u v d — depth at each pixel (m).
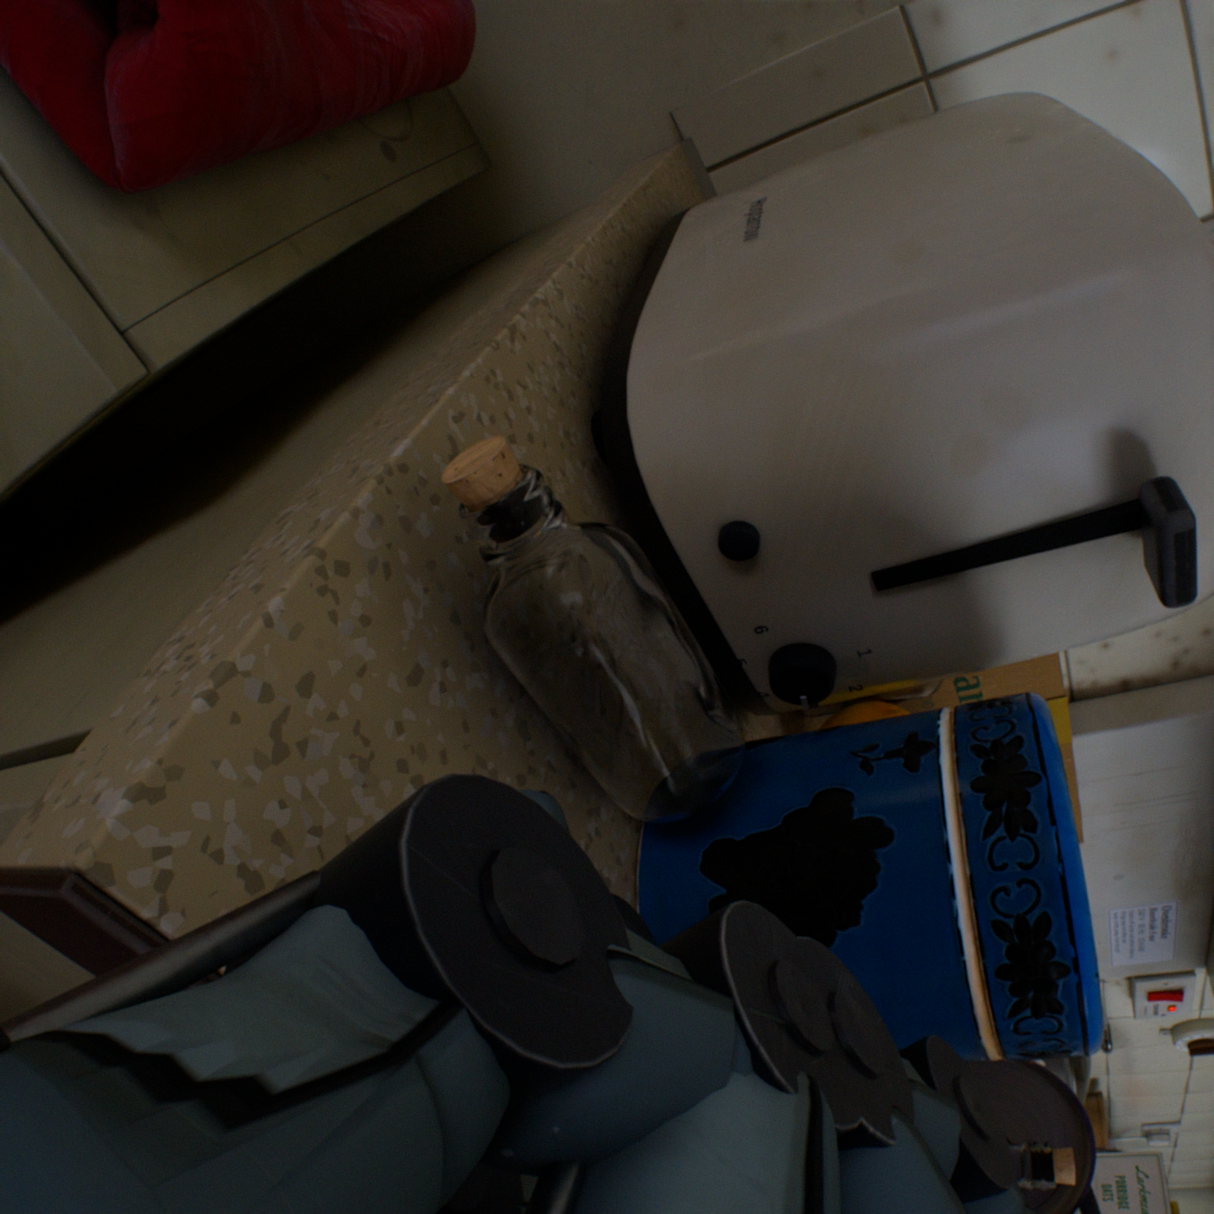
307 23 0.284
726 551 0.238
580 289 0.270
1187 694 0.631
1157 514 0.180
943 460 0.207
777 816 0.201
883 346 0.202
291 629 0.130
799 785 0.205
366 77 0.317
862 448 0.211
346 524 0.148
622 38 0.438
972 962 0.165
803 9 0.405
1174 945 0.855
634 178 0.401
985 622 0.244
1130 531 0.211
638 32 0.433
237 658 0.120
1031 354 0.187
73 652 0.237
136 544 0.342
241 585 0.147
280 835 0.118
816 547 0.236
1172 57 0.363
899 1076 0.056
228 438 0.482
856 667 0.269
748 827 0.204
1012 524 0.216
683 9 0.419
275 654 0.126
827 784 0.201
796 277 0.231
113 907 0.093
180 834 0.103
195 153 0.247
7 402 0.252
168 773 0.104
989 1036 0.170
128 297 0.245
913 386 0.200
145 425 0.742
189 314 0.267
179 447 0.670
